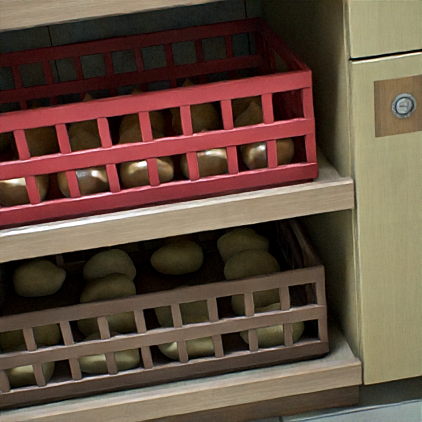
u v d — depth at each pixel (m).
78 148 0.948
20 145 0.884
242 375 1.050
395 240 0.940
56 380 1.070
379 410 1.056
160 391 1.004
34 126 0.876
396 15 0.823
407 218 0.929
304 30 1.053
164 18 1.386
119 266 1.280
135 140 1.015
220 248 1.304
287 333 1.034
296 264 1.218
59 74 1.408
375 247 0.941
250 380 1.005
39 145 1.082
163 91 0.877
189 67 1.223
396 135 0.882
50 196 0.992
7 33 1.367
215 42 1.414
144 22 1.385
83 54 1.196
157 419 1.044
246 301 1.005
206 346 1.062
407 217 0.928
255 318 1.017
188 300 0.994
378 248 0.942
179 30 1.197
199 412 1.047
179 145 0.904
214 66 1.227
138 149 0.901
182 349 1.026
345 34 0.846
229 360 1.040
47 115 0.872
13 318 0.977
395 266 0.955
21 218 0.921
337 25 0.869
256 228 1.457
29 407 1.042
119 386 1.041
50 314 0.980
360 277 0.958
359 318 0.996
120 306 0.987
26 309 1.259
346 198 0.907
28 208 0.917
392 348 1.007
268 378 1.006
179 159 0.983
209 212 0.895
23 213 0.919
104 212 0.936
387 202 0.917
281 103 1.104
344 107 0.896
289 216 0.909
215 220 0.900
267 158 0.925
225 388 1.004
